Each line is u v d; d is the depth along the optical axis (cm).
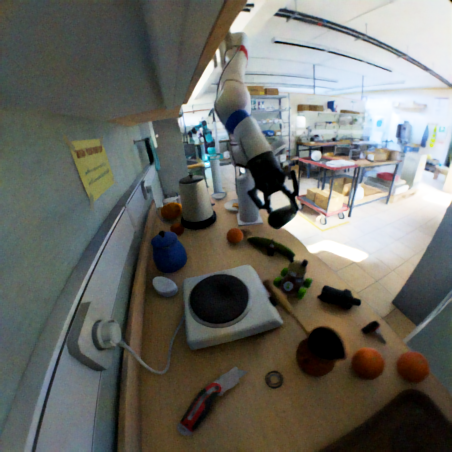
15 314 12.5
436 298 73.8
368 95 526.1
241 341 35.6
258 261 57.8
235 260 59.7
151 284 54.0
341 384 23.7
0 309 10.9
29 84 11.9
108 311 26.5
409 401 16.5
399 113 438.6
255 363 30.9
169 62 16.6
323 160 223.6
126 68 17.5
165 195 178.8
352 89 547.3
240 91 36.4
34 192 19.2
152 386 28.1
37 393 9.2
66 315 17.3
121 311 37.9
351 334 31.5
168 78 22.2
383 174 283.3
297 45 223.3
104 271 29.3
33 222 18.4
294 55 280.9
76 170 31.6
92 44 10.4
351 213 228.6
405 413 15.3
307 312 39.0
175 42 12.3
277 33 196.9
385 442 13.1
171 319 42.4
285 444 17.6
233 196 110.7
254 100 307.8
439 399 14.4
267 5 110.2
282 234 69.1
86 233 32.0
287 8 134.7
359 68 309.8
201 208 78.2
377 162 195.2
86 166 35.7
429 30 102.2
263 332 36.7
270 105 349.8
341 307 37.9
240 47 40.3
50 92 16.0
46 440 7.0
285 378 27.3
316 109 353.9
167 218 92.3
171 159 163.6
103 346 18.5
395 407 16.7
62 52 9.7
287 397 24.2
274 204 297.6
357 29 154.3
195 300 39.2
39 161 20.6
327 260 167.8
